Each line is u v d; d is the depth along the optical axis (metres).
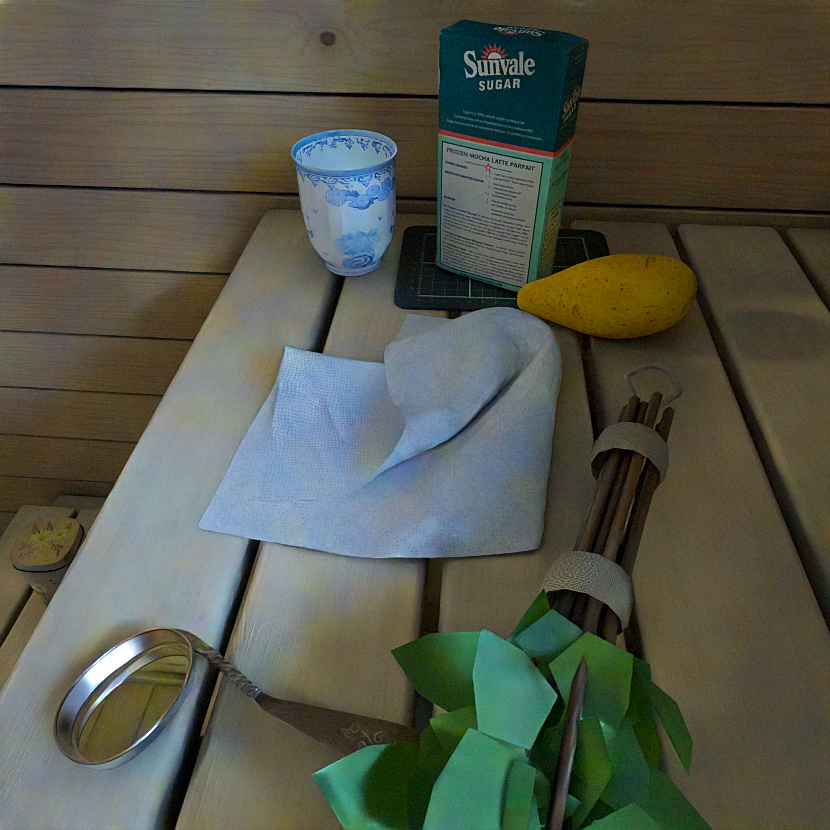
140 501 0.369
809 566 0.349
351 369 0.425
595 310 0.442
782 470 0.386
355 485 0.370
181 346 0.773
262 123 0.583
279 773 0.266
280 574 0.334
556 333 0.481
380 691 0.290
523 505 0.348
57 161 0.625
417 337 0.445
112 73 0.565
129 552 0.344
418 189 0.612
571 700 0.222
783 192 0.583
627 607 0.258
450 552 0.338
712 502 0.366
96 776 0.266
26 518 0.924
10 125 0.605
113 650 0.291
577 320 0.455
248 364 0.458
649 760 0.244
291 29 0.528
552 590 0.263
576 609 0.261
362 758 0.204
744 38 0.504
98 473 0.955
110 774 0.266
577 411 0.420
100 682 0.290
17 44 0.555
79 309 0.748
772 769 0.266
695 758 0.269
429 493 0.349
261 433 0.404
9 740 0.276
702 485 0.375
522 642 0.241
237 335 0.482
